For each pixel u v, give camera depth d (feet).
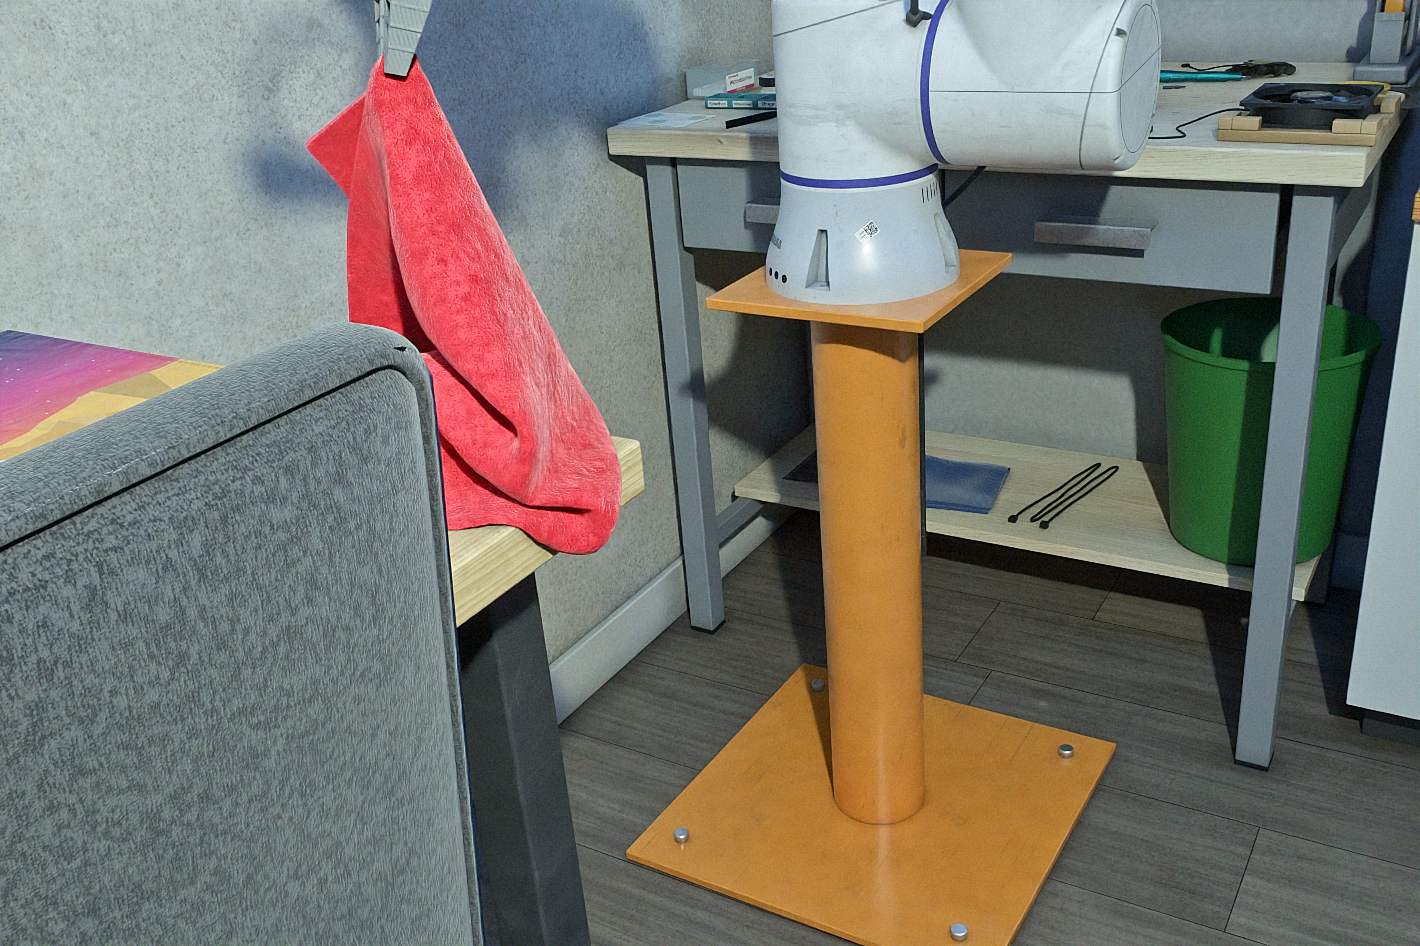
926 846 5.230
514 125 5.387
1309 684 6.062
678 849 5.328
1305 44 5.933
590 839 5.487
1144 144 4.051
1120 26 3.689
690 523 6.627
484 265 2.059
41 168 3.722
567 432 2.195
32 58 3.652
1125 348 6.909
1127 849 5.185
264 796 1.236
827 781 5.641
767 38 6.980
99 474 1.038
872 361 4.548
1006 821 5.325
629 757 5.968
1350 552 6.682
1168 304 6.704
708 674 6.523
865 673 5.078
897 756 5.240
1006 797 5.457
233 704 1.172
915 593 5.010
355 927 1.404
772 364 7.582
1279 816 5.286
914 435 4.754
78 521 1.030
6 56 3.590
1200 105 5.224
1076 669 6.315
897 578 4.916
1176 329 6.054
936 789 5.538
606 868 5.321
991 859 5.135
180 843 1.167
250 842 1.238
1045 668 6.342
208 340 4.285
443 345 2.023
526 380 2.057
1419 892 4.862
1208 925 4.798
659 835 5.413
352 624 1.278
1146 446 7.062
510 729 2.398
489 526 2.049
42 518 1.000
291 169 4.464
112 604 1.048
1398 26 5.248
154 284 4.085
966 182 4.678
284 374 1.192
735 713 6.209
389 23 1.937
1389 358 6.271
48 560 1.005
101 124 3.855
